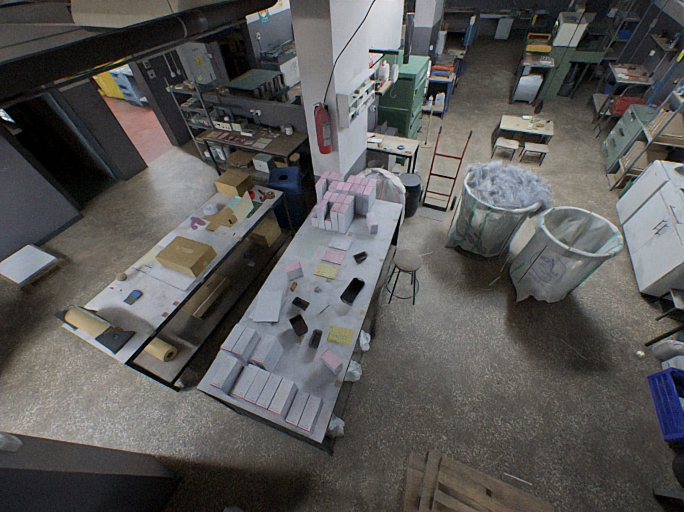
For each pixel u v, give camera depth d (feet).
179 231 10.708
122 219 15.929
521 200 11.043
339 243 9.625
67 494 5.029
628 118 15.912
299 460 8.275
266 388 5.848
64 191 15.695
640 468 7.800
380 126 16.568
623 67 19.901
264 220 13.056
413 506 7.169
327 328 7.637
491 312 11.104
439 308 11.325
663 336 9.366
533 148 16.999
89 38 5.068
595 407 8.810
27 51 12.978
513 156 18.287
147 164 19.768
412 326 10.871
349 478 7.950
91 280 13.115
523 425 8.586
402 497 7.634
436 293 11.790
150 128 23.591
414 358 10.065
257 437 8.703
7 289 12.995
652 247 11.253
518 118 18.441
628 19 22.546
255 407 6.127
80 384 10.010
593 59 21.062
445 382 9.492
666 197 11.352
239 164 17.351
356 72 10.716
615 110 17.992
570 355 9.882
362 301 8.140
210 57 21.201
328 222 9.771
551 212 10.357
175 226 15.328
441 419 8.790
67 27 13.936
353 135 12.262
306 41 8.870
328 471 8.075
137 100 26.141
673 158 14.319
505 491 6.250
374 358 10.131
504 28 34.422
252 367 6.149
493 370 9.673
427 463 7.001
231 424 8.968
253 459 8.342
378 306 11.513
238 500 7.750
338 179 10.436
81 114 15.399
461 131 20.784
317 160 12.172
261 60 25.682
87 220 16.015
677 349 9.096
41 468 4.531
